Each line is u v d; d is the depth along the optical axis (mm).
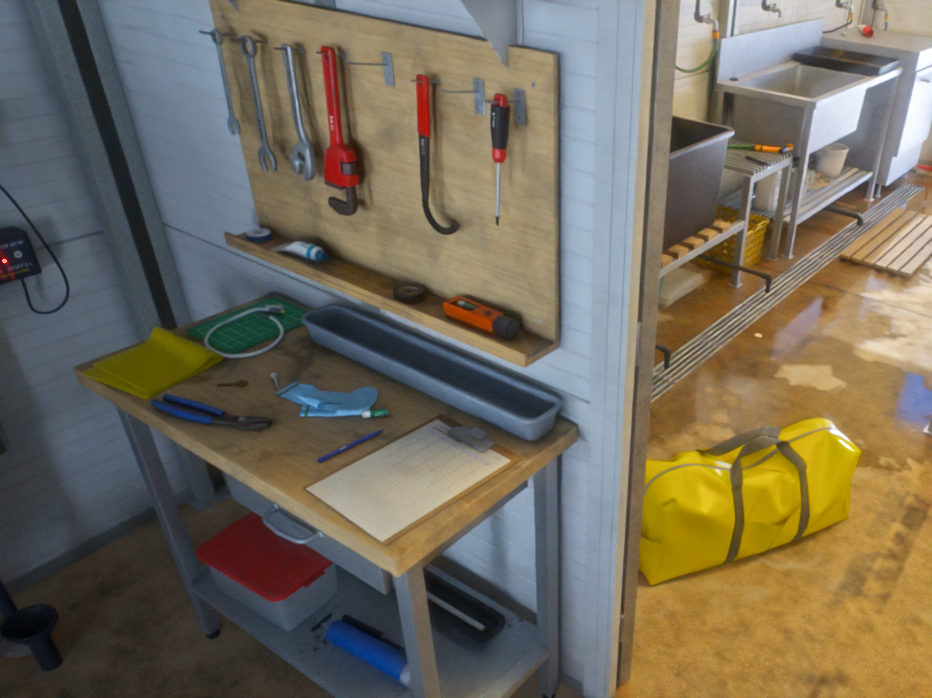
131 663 2108
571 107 1295
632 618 2012
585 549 1816
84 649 2135
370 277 1708
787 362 3671
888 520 2784
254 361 1752
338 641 1890
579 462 1687
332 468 1463
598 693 2060
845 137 5677
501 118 1268
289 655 1893
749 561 2571
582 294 1465
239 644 2179
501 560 2031
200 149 1935
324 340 1799
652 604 2393
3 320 2014
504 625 1975
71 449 2267
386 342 1814
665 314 4000
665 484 2339
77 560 2396
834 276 4532
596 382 1547
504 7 1237
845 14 5860
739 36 4470
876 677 2221
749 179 3998
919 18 6089
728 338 4067
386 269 1701
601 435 1608
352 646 1872
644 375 1594
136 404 1591
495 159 1303
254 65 1569
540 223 1403
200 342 1805
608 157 1295
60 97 1933
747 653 2262
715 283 4350
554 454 1587
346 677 1852
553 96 1267
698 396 3379
